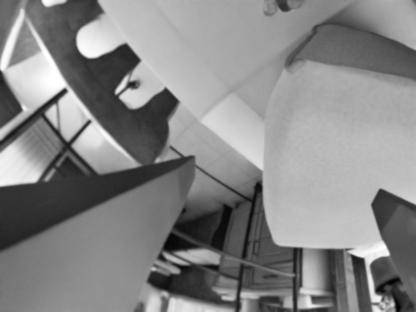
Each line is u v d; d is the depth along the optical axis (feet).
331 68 0.364
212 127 1.024
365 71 0.378
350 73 0.372
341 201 0.548
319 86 0.373
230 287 3.142
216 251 1.796
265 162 0.500
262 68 0.873
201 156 4.448
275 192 0.512
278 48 0.835
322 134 0.414
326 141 0.425
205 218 5.786
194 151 4.344
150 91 3.366
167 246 5.835
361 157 0.459
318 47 0.430
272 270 2.224
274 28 0.790
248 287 3.004
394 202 0.233
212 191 5.264
